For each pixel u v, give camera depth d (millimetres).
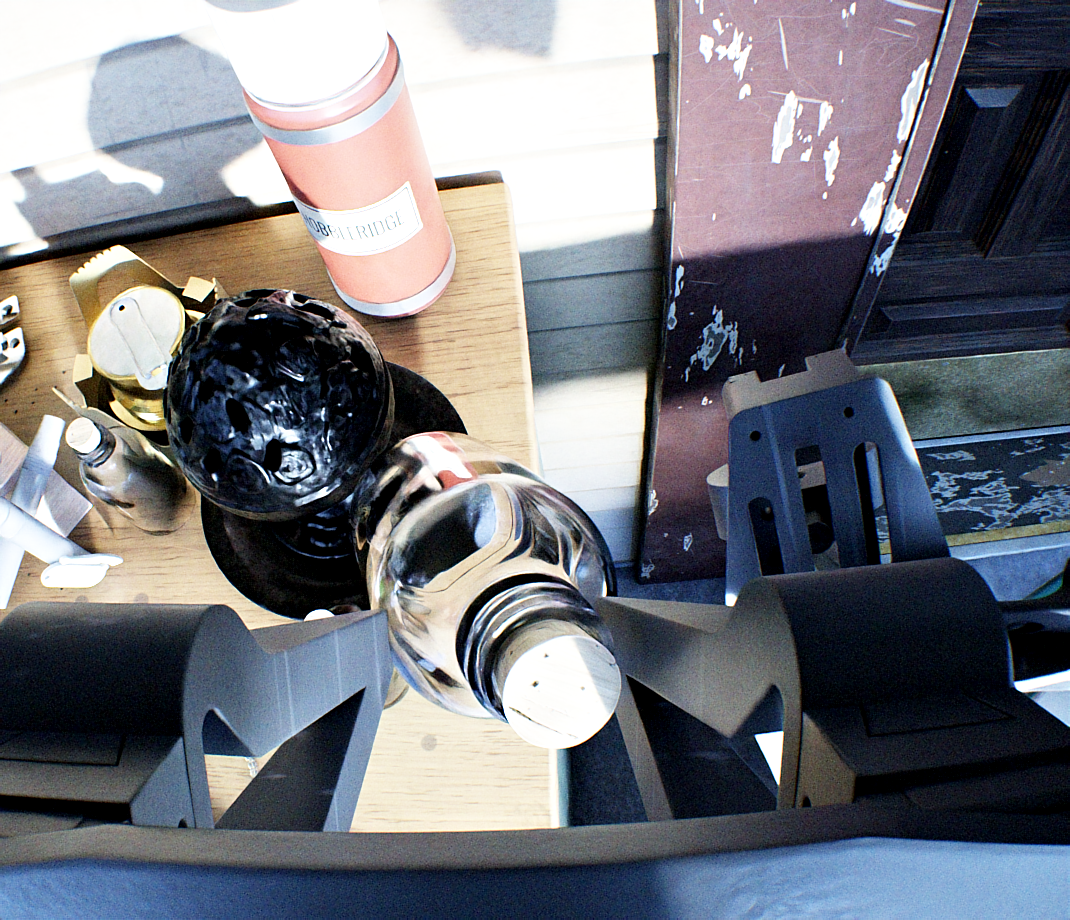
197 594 506
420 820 431
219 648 81
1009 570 1152
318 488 386
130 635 77
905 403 1143
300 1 333
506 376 510
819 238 561
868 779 54
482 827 423
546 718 113
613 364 780
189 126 524
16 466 536
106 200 588
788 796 68
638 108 508
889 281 891
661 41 456
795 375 225
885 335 1017
